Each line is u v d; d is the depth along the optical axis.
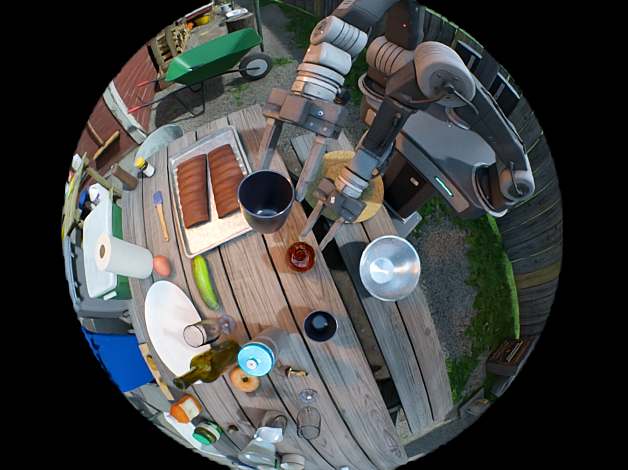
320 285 0.629
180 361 0.543
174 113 1.760
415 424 0.727
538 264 0.937
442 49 0.174
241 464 0.361
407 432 1.034
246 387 0.519
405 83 0.245
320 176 1.057
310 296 0.621
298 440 0.483
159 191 0.691
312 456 0.454
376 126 0.360
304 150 1.107
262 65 1.671
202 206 0.659
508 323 1.242
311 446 0.476
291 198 0.329
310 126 0.281
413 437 0.999
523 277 1.151
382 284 0.935
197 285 0.622
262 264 0.642
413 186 0.931
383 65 0.376
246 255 0.648
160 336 0.560
